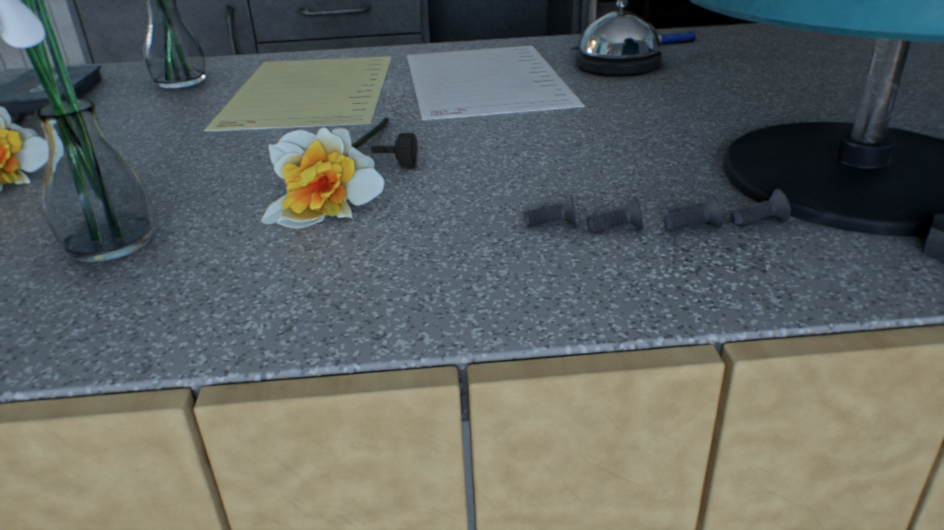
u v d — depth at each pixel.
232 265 0.408
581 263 0.394
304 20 1.828
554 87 0.667
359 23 1.843
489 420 0.324
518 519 0.360
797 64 0.701
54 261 0.420
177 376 0.324
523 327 0.345
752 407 0.334
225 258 0.415
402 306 0.365
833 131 0.519
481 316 0.354
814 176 0.453
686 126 0.568
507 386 0.315
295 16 1.821
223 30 1.825
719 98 0.623
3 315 0.373
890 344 0.326
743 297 0.359
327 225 0.446
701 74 0.686
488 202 0.465
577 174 0.497
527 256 0.403
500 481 0.345
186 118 0.635
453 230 0.433
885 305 0.348
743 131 0.554
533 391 0.318
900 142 0.495
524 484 0.348
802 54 0.731
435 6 2.207
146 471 0.323
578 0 1.877
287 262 0.408
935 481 0.372
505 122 0.593
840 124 0.534
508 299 0.366
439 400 0.316
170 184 0.511
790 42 0.772
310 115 0.627
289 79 0.726
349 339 0.342
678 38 0.785
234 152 0.560
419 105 0.638
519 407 0.322
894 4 0.314
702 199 0.456
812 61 0.708
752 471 0.356
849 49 0.739
